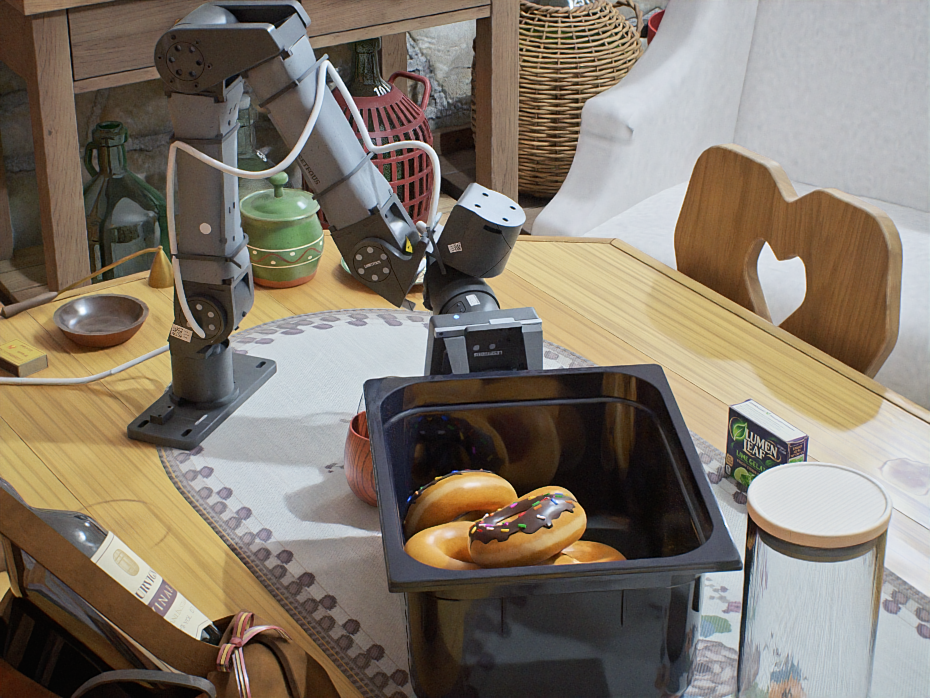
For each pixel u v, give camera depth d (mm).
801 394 2056
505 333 1814
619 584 1506
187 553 1793
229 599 1728
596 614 1523
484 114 3790
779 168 2229
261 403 2040
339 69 4148
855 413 2019
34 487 1896
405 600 1564
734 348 2149
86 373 2103
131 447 1964
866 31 3272
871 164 3312
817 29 3322
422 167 3868
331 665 1642
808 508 1416
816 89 3342
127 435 1985
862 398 2047
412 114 3854
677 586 1521
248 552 1792
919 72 3231
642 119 3231
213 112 1860
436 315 1822
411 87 4255
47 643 1516
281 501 1869
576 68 3937
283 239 2251
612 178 3225
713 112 3386
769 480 1451
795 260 3056
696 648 1576
